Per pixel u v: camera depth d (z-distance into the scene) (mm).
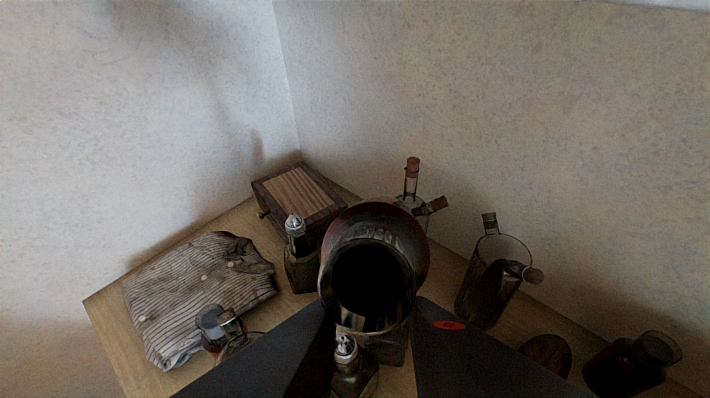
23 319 495
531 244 467
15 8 351
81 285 539
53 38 384
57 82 404
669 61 267
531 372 57
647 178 323
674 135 290
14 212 429
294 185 643
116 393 700
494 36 349
